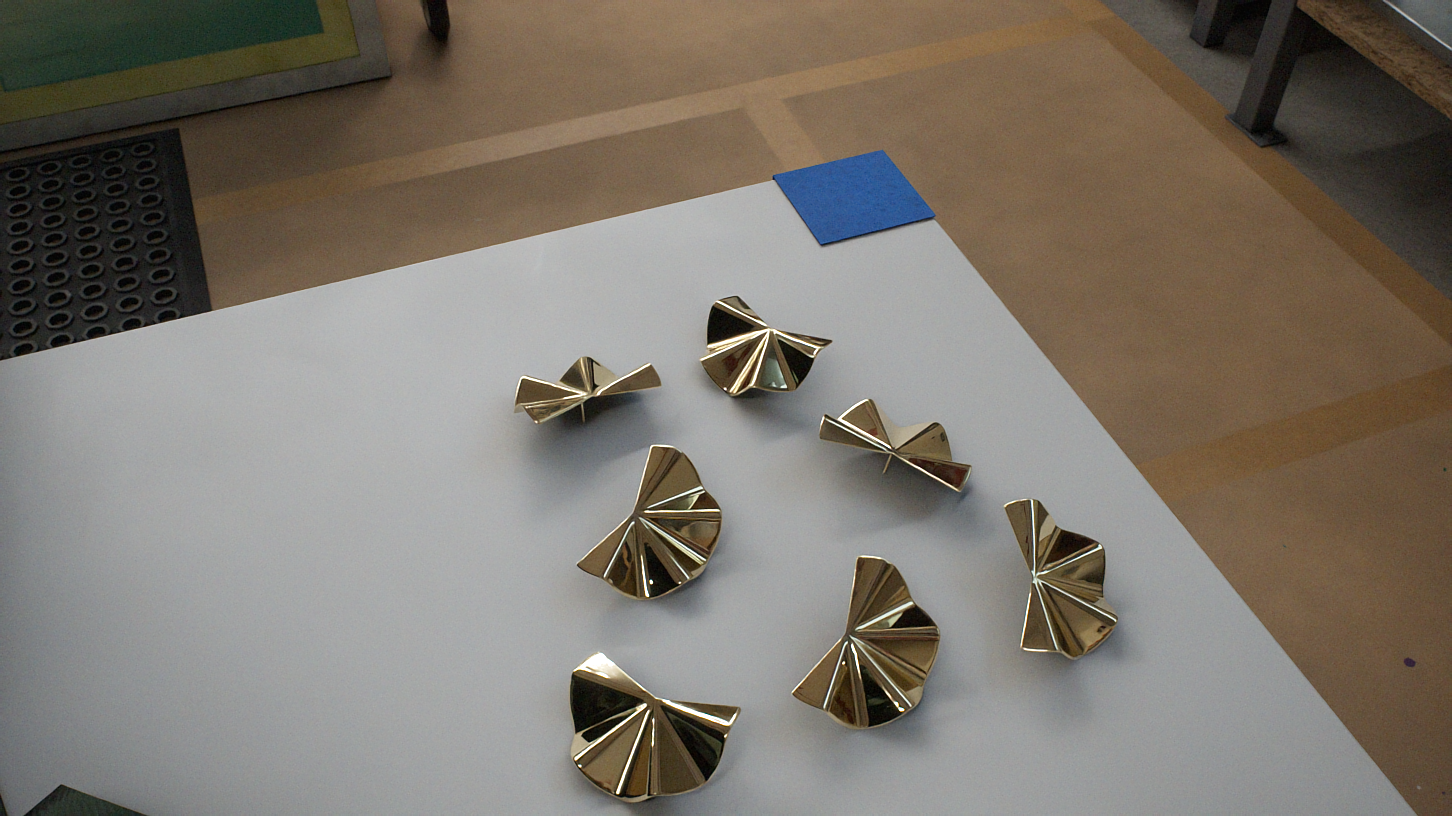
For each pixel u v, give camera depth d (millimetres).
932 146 1839
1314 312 1602
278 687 356
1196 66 1988
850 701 347
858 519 397
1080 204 1749
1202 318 1594
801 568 385
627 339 452
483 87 1936
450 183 1773
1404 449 1447
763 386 422
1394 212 1742
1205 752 344
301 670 360
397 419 425
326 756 342
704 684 357
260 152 1820
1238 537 1360
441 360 444
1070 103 1916
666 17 2078
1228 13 1993
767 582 381
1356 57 2008
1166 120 1887
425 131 1857
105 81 1807
